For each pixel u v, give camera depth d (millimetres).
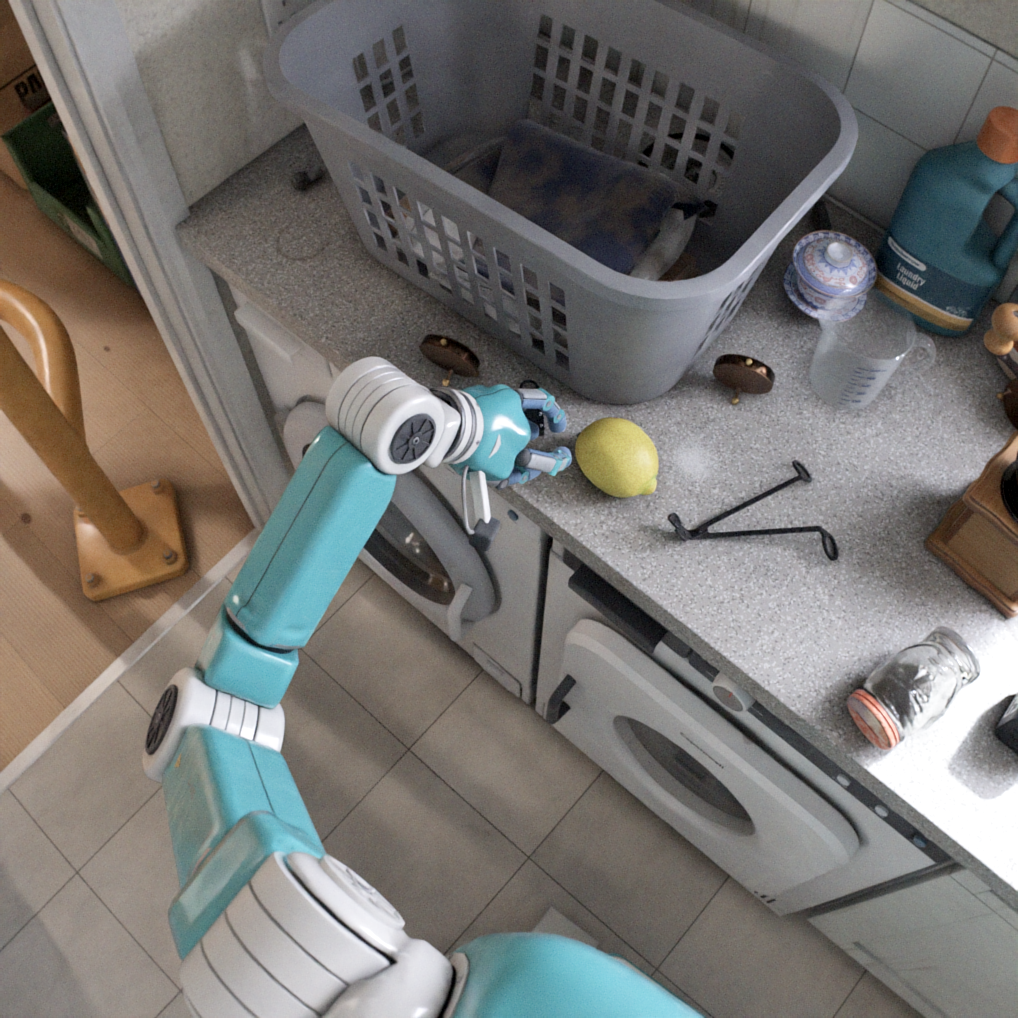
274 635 727
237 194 1228
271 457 1741
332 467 701
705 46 988
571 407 1078
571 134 1272
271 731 738
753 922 1686
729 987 1637
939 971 1293
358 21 1034
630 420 1070
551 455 837
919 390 1090
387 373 702
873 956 1451
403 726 1850
